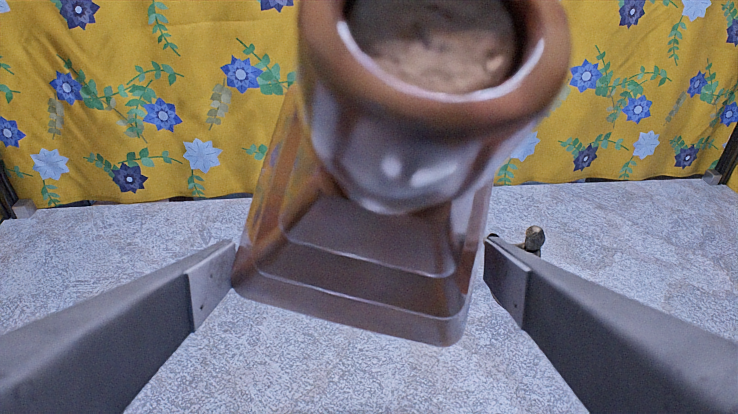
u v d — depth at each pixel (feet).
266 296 0.378
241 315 1.554
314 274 0.305
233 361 1.380
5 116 1.752
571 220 2.113
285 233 0.257
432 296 0.297
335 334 1.494
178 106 1.891
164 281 0.272
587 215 2.154
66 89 1.767
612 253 1.888
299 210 0.234
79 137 1.931
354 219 0.224
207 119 1.955
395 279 0.290
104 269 1.727
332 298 0.352
